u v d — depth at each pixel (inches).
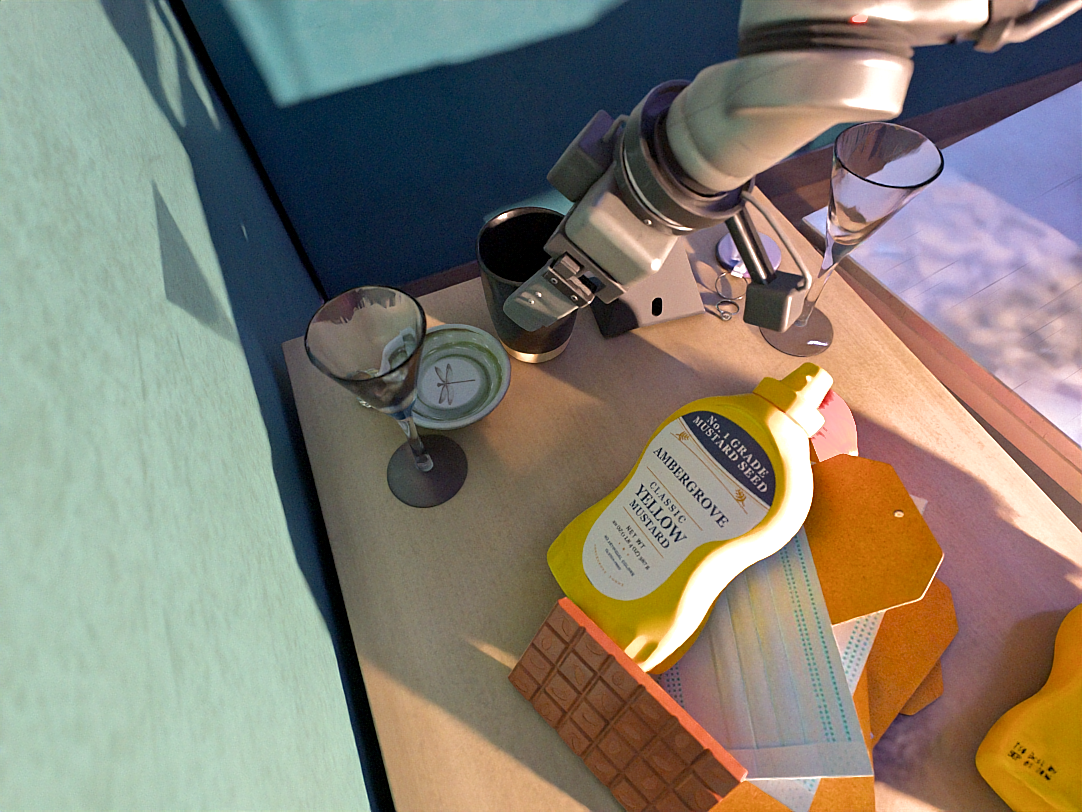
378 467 17.59
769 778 11.79
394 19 31.01
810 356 19.03
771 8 8.12
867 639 12.43
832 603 12.51
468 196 41.70
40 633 5.84
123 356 9.75
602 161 12.03
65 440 7.38
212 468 11.69
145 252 12.47
